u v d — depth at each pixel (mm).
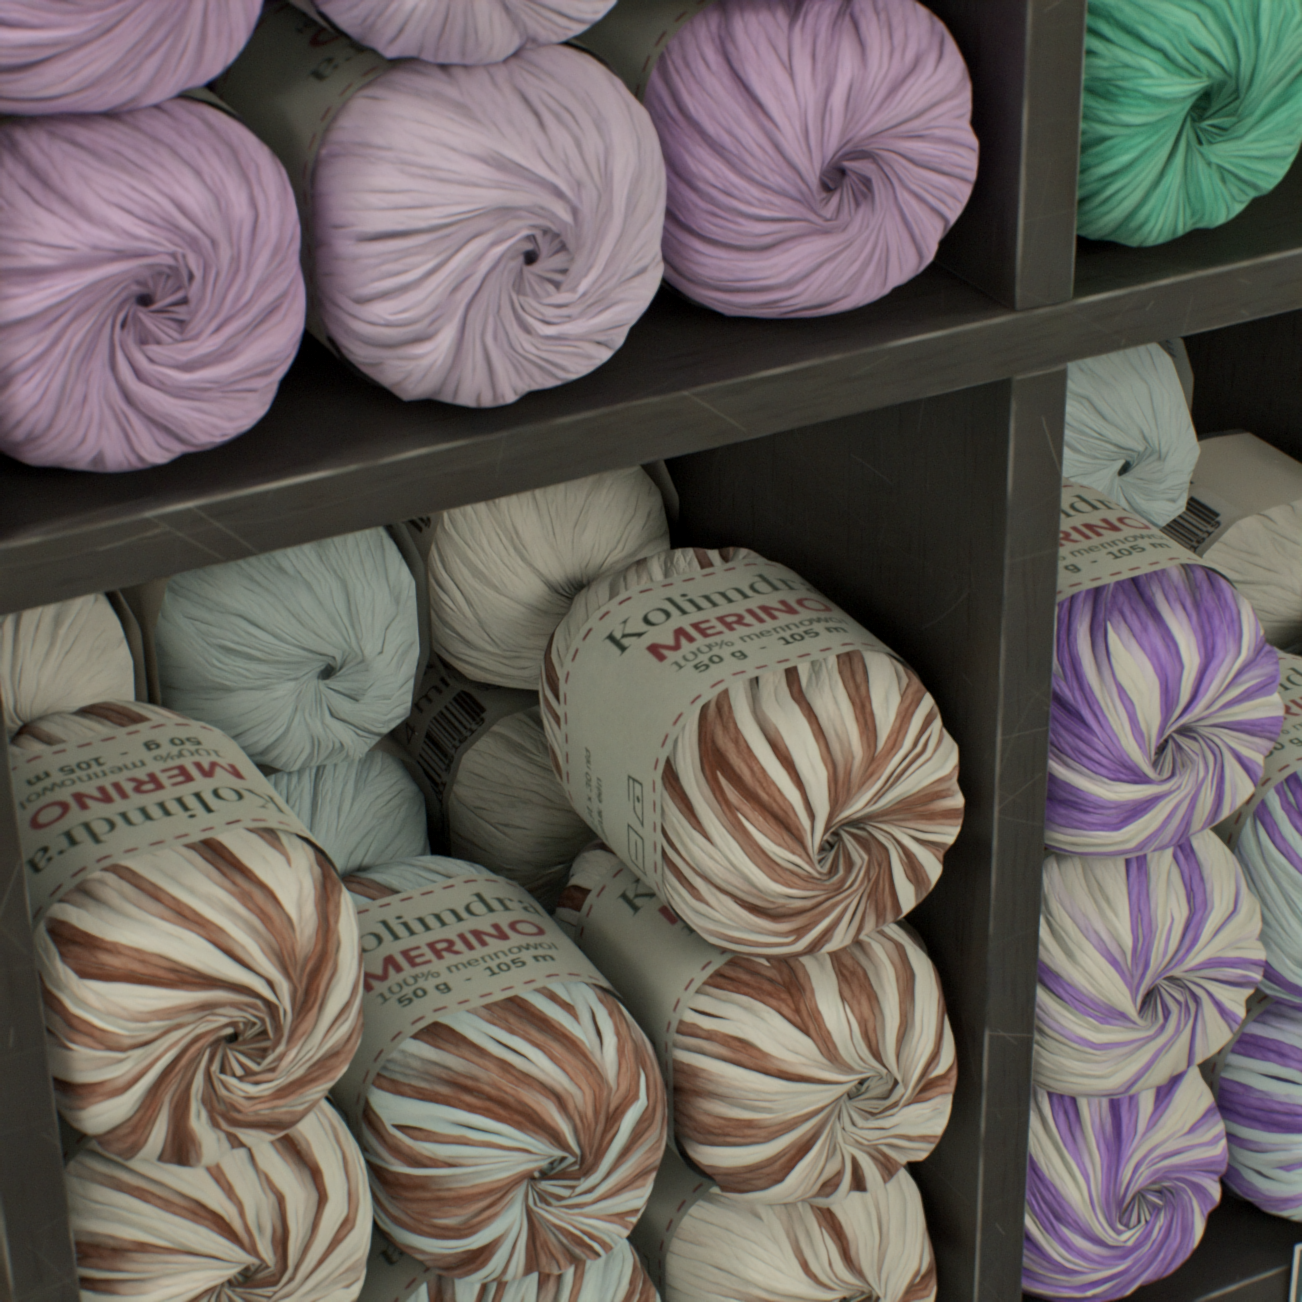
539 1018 695
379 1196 700
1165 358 862
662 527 796
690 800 683
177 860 628
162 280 560
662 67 616
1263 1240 831
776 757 675
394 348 586
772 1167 713
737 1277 739
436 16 555
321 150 586
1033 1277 791
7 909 594
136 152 552
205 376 566
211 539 580
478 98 576
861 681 690
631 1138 699
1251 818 782
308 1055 633
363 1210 673
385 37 562
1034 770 704
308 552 754
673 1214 753
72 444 564
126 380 558
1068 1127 776
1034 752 702
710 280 625
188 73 547
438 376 588
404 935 721
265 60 609
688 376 621
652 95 617
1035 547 676
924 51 615
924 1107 725
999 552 675
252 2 547
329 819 778
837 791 677
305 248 596
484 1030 691
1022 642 686
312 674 753
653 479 821
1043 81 625
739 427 626
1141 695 710
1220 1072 813
